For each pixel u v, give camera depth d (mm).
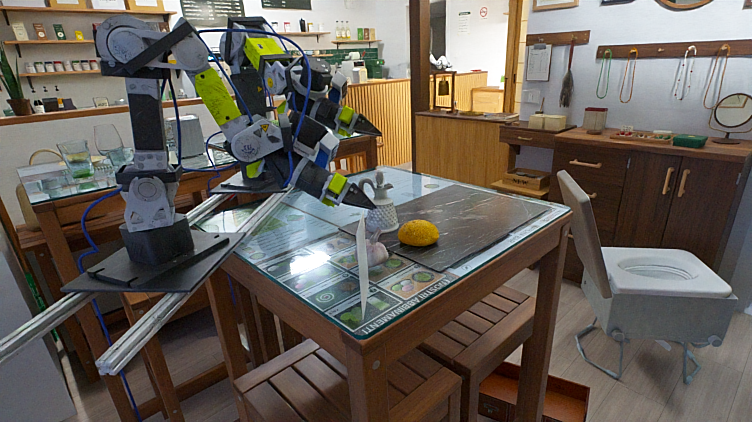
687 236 1986
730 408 1644
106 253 2148
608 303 1702
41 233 1748
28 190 1205
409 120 4994
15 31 3973
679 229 2002
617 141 2089
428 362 922
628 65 2275
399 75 7101
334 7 6480
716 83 2026
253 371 918
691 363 1882
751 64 1915
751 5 1840
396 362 926
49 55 4309
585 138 2189
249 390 867
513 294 1162
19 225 1850
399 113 4846
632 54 2230
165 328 2304
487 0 5539
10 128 1769
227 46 935
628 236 2186
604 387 1772
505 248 740
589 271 1798
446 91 3281
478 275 674
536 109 2735
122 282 603
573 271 2481
